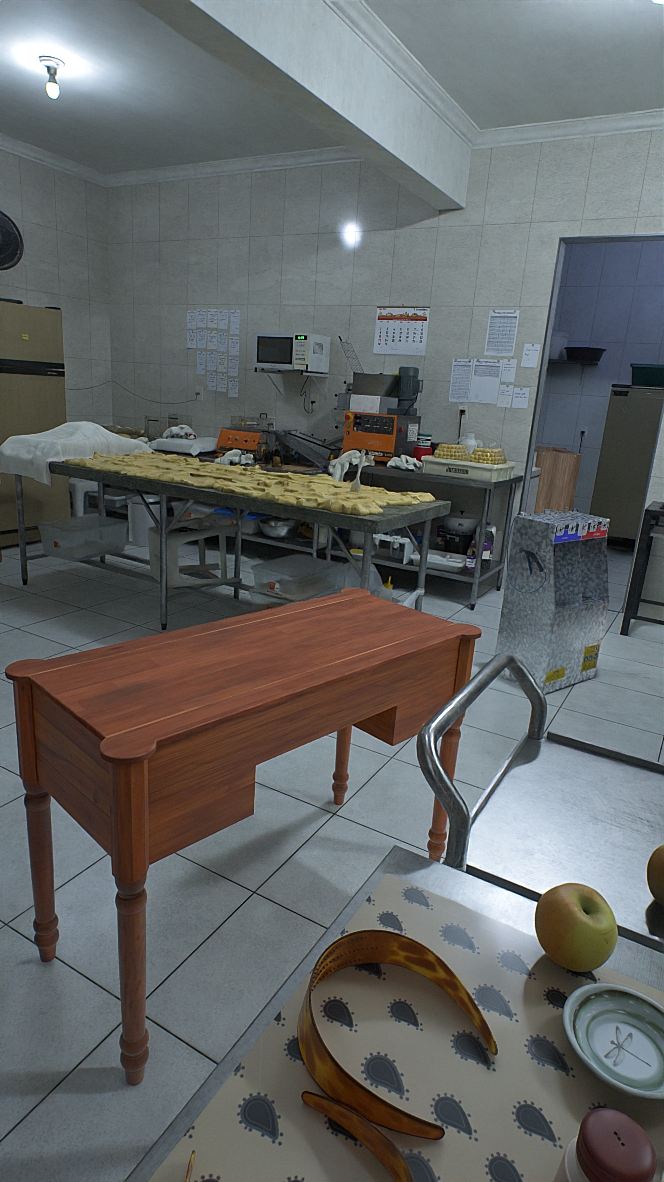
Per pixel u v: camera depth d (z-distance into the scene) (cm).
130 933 125.0
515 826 88.0
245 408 595.7
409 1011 55.6
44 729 140.7
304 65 293.5
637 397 615.6
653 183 412.7
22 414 511.2
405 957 59.2
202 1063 142.5
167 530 365.5
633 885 78.6
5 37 367.1
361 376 489.5
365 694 160.1
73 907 181.3
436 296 492.3
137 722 123.8
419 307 499.8
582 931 57.6
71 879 191.2
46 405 527.3
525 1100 49.2
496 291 471.1
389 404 487.7
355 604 200.6
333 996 56.5
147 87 418.2
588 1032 53.8
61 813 219.3
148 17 336.1
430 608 456.2
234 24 254.4
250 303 570.3
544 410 721.5
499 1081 50.4
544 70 361.3
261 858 205.1
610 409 628.8
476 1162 45.0
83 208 602.6
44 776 145.0
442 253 483.6
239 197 553.9
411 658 170.1
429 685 179.3
